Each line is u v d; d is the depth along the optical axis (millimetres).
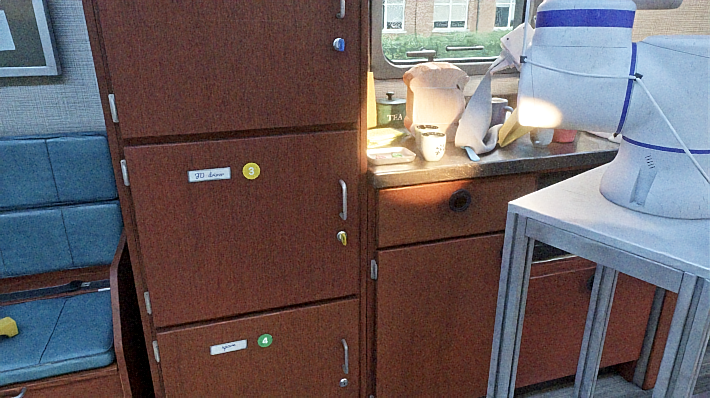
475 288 1404
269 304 1226
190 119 1022
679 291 707
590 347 1318
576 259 1510
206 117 1030
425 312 1380
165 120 1009
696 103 778
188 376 1228
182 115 1015
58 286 1550
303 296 1247
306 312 1265
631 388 1762
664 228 790
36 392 1237
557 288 1498
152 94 985
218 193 1092
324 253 1222
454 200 1279
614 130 869
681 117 793
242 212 1124
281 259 1193
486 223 1337
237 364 1258
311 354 1315
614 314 1613
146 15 936
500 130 1434
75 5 1381
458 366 1488
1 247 1494
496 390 1040
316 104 1089
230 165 1079
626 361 1714
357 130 1139
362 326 1358
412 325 1382
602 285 1252
